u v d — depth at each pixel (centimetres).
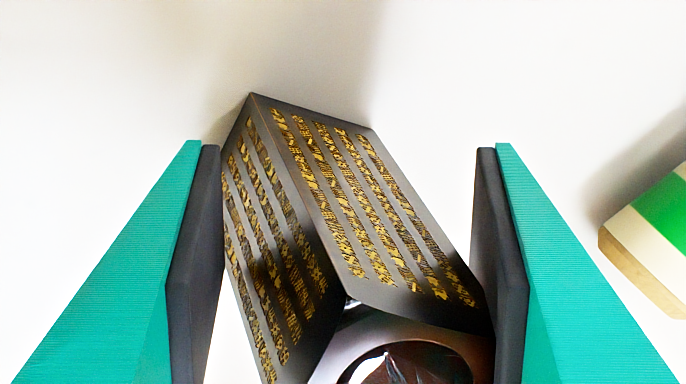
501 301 11.8
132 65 16.4
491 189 13.1
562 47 17.5
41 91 16.3
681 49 17.9
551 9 17.2
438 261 13.6
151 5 16.0
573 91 17.9
